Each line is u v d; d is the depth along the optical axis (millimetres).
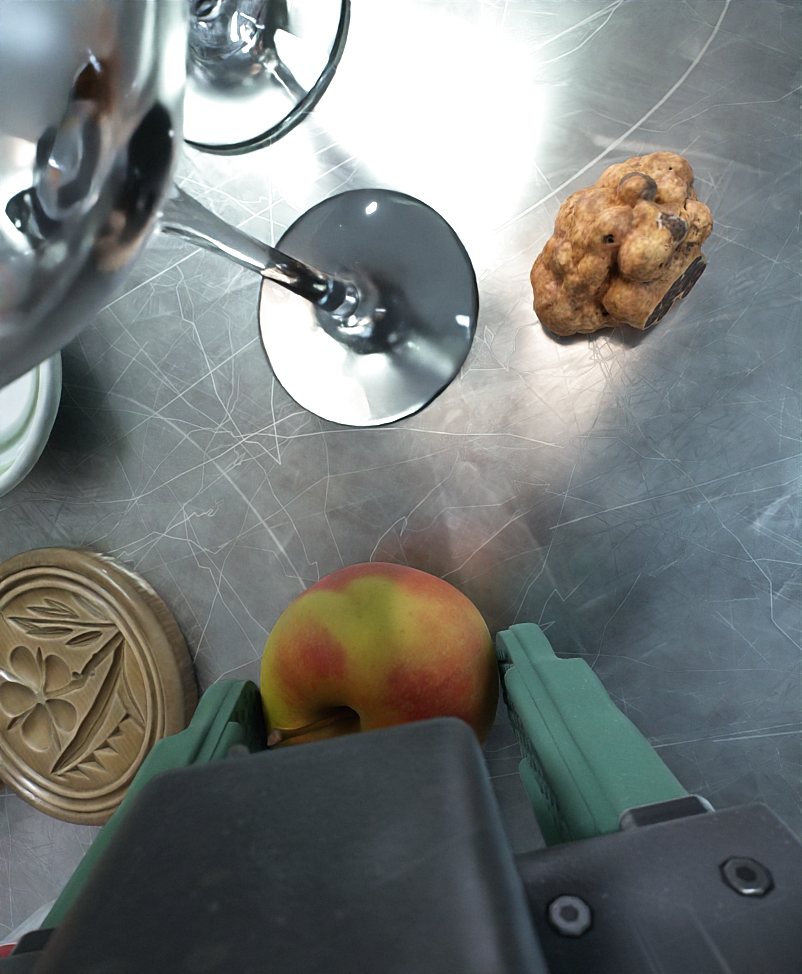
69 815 205
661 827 62
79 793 204
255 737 136
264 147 176
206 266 184
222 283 183
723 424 146
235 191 179
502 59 154
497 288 159
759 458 145
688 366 148
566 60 150
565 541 160
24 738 211
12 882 232
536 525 162
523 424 160
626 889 56
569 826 80
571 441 157
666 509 152
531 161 154
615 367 153
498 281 159
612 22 146
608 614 158
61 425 206
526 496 162
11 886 232
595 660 160
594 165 150
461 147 159
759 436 144
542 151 153
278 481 183
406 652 121
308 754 50
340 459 176
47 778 209
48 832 224
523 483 162
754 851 57
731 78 140
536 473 160
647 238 118
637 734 93
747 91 139
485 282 160
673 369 149
